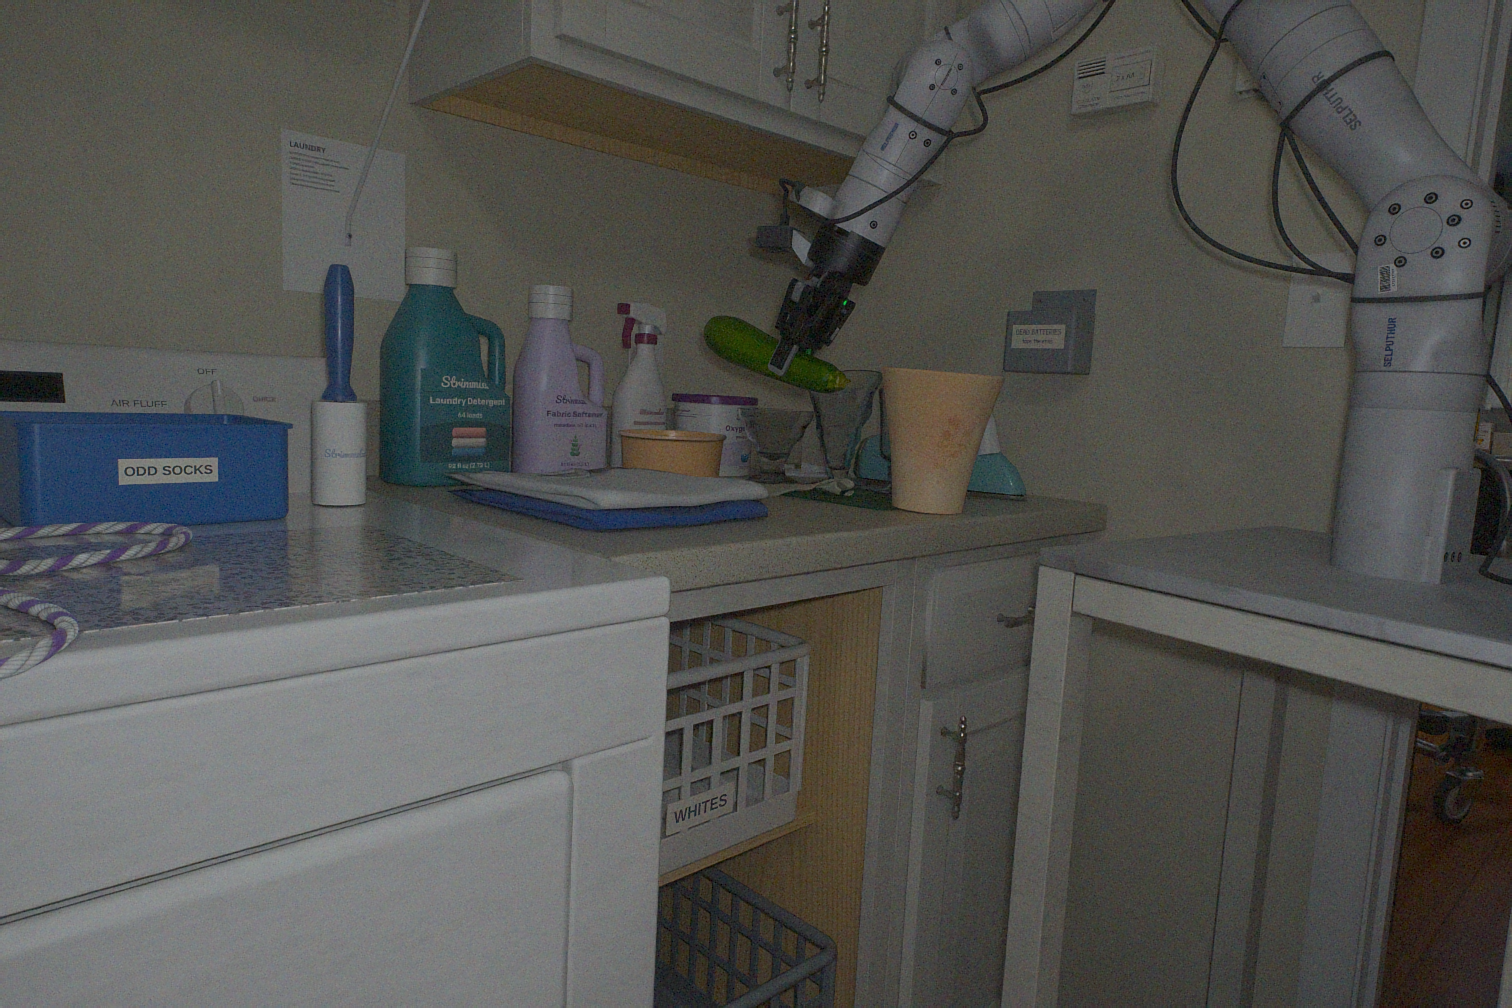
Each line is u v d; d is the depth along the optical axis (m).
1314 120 0.867
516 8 1.053
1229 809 1.152
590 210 1.464
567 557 0.743
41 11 0.991
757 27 1.230
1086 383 1.419
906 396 1.147
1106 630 1.414
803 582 1.005
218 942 0.496
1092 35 1.390
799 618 1.262
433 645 0.570
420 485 1.174
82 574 0.600
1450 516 0.783
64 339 1.036
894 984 1.218
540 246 1.412
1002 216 1.508
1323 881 1.207
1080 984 1.472
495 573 0.666
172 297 1.099
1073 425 1.437
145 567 0.629
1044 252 1.459
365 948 0.552
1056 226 1.443
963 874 1.268
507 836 0.608
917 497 1.173
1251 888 1.135
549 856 0.633
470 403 1.200
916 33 1.447
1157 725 1.366
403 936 0.567
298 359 1.058
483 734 0.601
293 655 0.515
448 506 1.024
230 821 0.504
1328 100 0.851
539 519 0.967
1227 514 1.284
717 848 1.123
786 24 1.258
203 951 0.491
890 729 1.145
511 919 0.618
